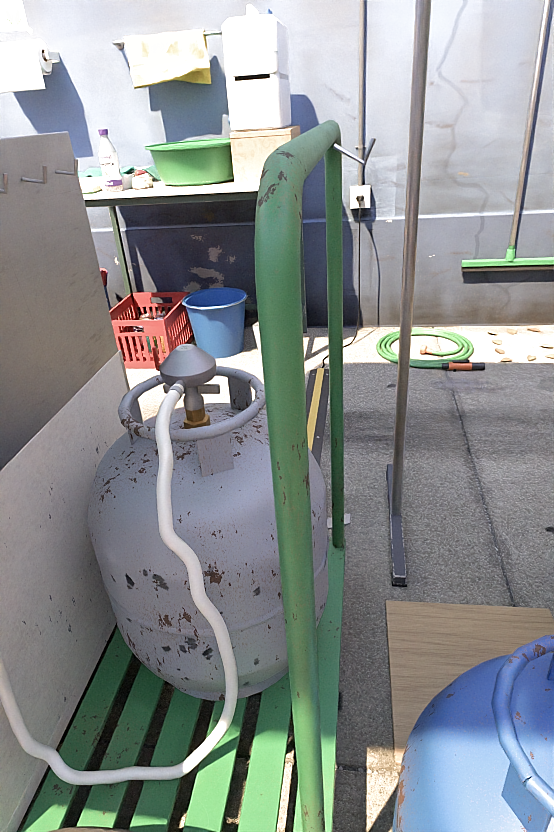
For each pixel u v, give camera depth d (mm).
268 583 714
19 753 734
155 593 697
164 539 596
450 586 1224
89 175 2128
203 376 702
